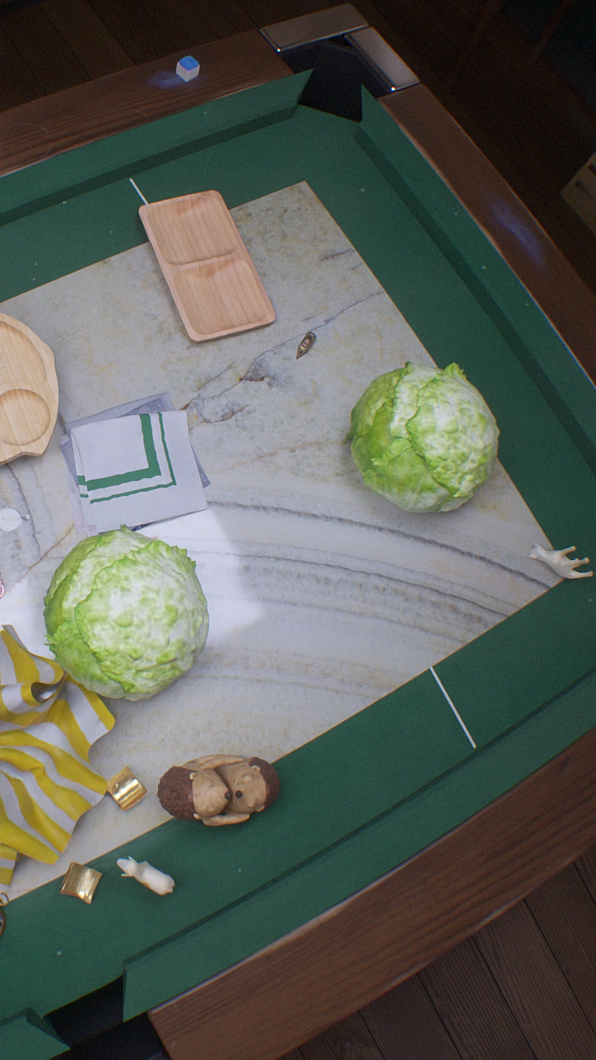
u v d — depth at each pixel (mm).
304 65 1043
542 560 802
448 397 726
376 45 1014
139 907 699
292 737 753
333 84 1075
